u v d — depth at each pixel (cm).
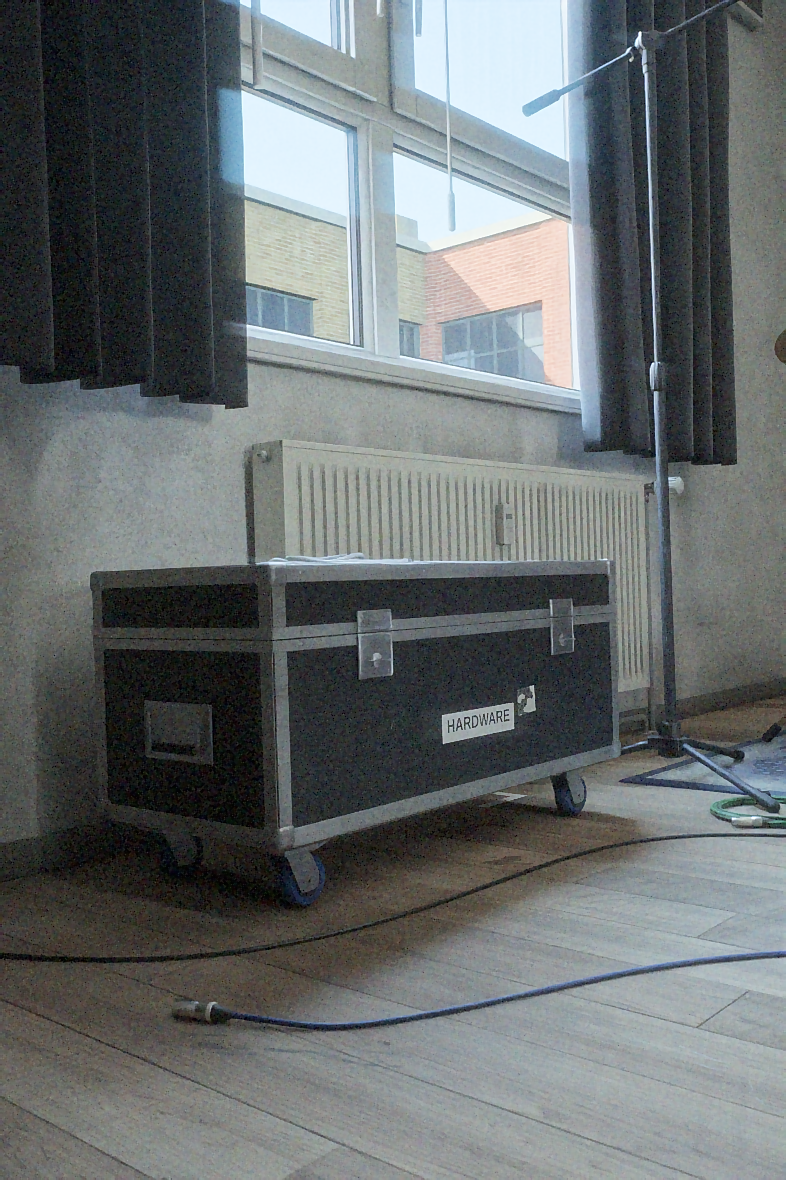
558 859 181.5
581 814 217.8
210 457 214.7
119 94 181.5
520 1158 89.3
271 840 149.3
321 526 220.7
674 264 315.8
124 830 197.6
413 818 218.9
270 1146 92.6
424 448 263.2
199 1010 119.2
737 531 391.3
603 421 301.1
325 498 221.9
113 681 172.1
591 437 294.1
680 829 202.5
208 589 157.3
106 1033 117.2
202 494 213.1
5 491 182.5
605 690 215.9
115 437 198.6
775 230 421.6
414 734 171.4
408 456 240.7
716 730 327.9
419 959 137.1
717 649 377.7
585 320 295.0
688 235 316.3
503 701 189.7
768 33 420.3
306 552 217.4
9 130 162.4
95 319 171.5
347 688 160.1
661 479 244.7
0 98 162.5
